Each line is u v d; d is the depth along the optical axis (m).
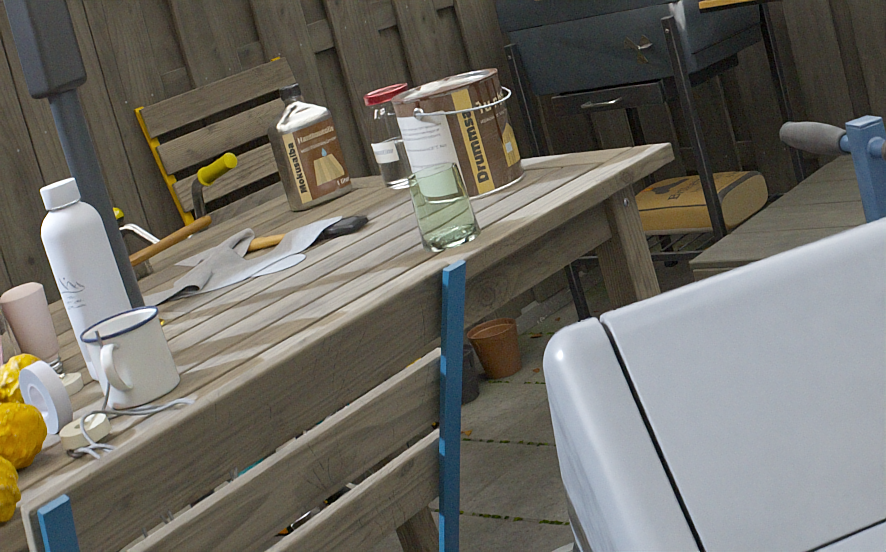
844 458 0.824
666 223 3.494
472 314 1.617
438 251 1.589
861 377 0.853
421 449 1.122
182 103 2.691
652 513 0.786
